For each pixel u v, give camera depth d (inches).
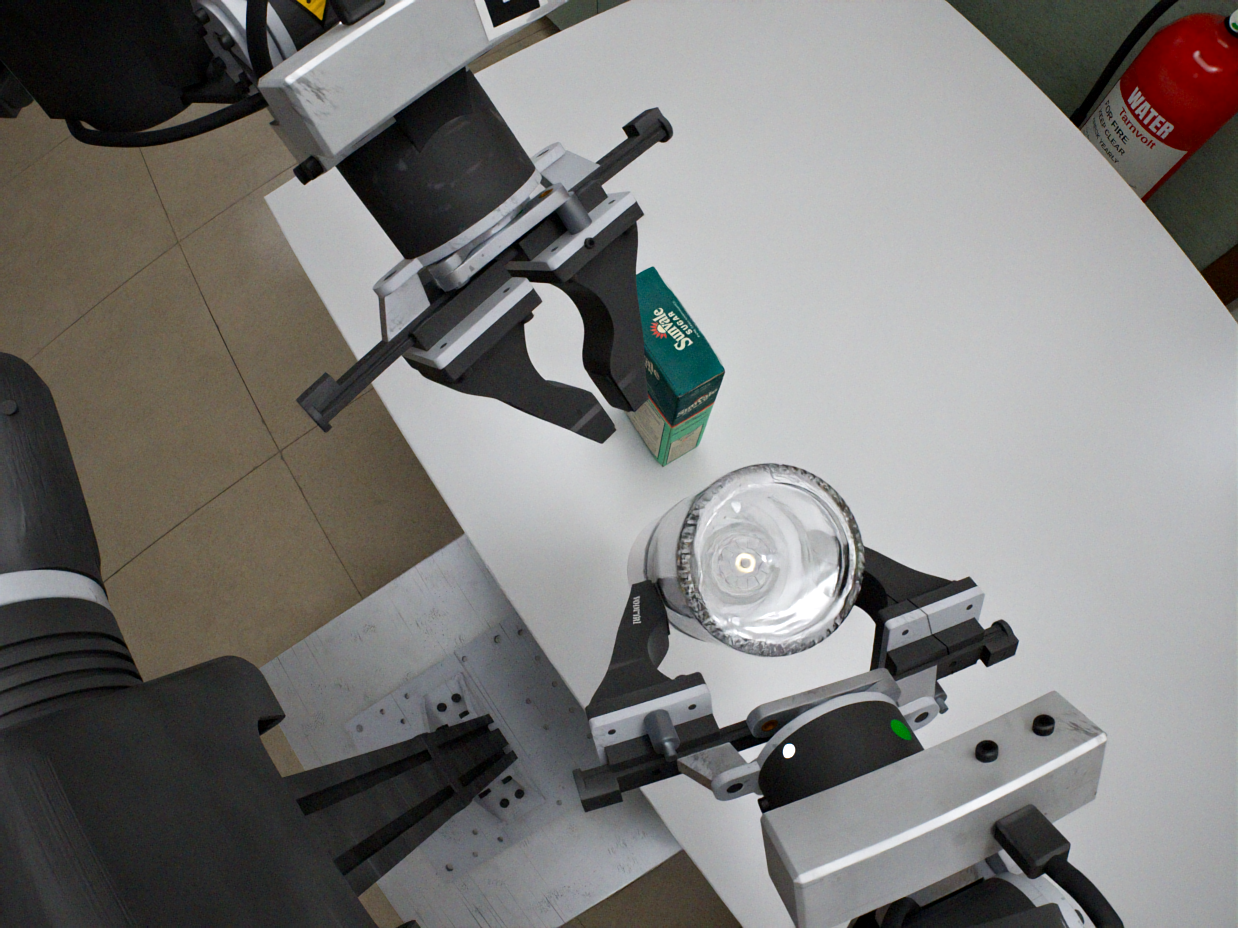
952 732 24.03
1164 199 39.35
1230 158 33.53
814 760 9.13
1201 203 36.95
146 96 8.92
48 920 4.51
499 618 35.00
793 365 27.13
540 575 25.27
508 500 25.87
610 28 31.04
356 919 8.49
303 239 28.33
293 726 33.60
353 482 55.56
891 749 8.96
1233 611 24.93
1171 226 40.03
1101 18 35.39
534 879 32.10
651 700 10.32
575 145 29.37
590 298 11.53
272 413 56.84
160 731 7.21
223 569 53.84
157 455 55.95
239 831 7.44
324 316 58.83
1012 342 27.51
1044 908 6.83
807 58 30.76
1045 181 29.47
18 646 6.68
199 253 60.41
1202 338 27.82
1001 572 25.36
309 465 55.85
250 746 9.04
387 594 35.20
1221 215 36.10
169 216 61.46
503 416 26.58
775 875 6.94
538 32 66.26
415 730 33.32
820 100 30.15
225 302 59.20
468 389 10.49
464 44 7.20
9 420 7.50
